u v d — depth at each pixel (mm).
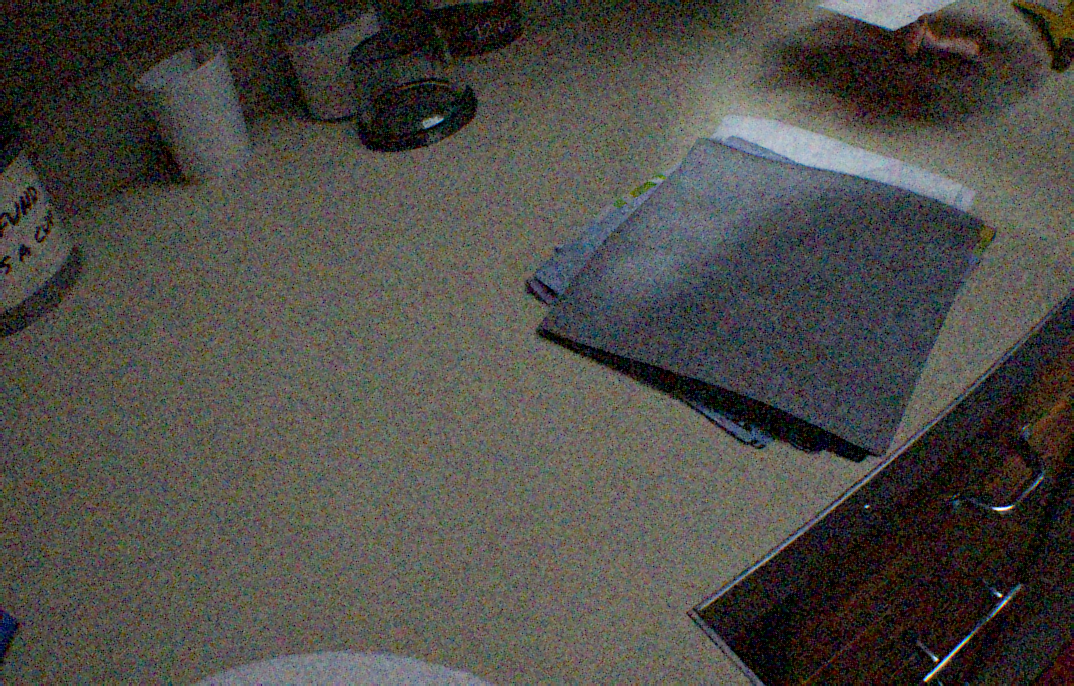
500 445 358
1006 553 629
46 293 520
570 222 470
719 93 553
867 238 385
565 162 519
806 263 379
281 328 451
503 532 324
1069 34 520
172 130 575
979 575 565
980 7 610
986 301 361
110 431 416
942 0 622
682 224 419
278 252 510
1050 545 757
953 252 371
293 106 685
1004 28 574
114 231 591
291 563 331
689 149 505
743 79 563
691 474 327
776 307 362
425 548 325
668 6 692
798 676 457
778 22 631
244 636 308
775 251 390
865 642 502
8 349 504
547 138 547
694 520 311
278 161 609
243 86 667
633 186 485
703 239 407
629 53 628
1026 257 377
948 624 633
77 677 302
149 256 547
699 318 372
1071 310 360
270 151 626
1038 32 563
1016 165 435
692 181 443
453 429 370
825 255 381
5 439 431
